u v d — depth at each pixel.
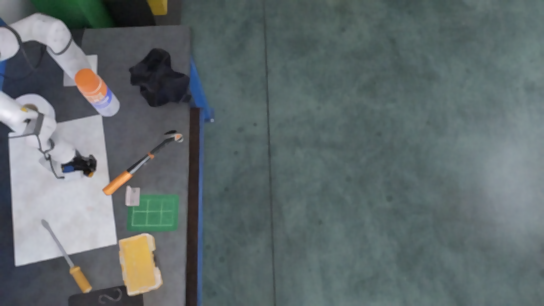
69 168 1.628
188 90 1.888
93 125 1.839
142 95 1.853
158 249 1.687
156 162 1.790
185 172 1.776
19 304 1.635
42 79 1.910
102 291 1.641
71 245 1.693
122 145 1.814
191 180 2.459
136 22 2.388
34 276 1.664
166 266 1.668
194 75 2.243
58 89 1.894
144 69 1.884
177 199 1.741
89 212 1.730
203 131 2.583
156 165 1.787
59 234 1.706
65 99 1.880
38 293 1.646
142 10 2.296
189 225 2.385
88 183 1.765
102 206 1.736
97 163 1.789
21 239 1.703
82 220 1.721
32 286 1.654
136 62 1.927
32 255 1.684
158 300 1.632
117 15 2.327
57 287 1.651
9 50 1.463
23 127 1.782
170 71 1.875
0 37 1.436
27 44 1.962
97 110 1.825
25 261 1.678
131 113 1.856
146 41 1.958
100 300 1.630
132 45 1.953
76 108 1.867
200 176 2.465
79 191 1.756
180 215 1.725
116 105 1.834
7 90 1.897
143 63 1.886
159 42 1.955
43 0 1.934
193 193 2.437
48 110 1.805
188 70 1.914
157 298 1.634
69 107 1.869
